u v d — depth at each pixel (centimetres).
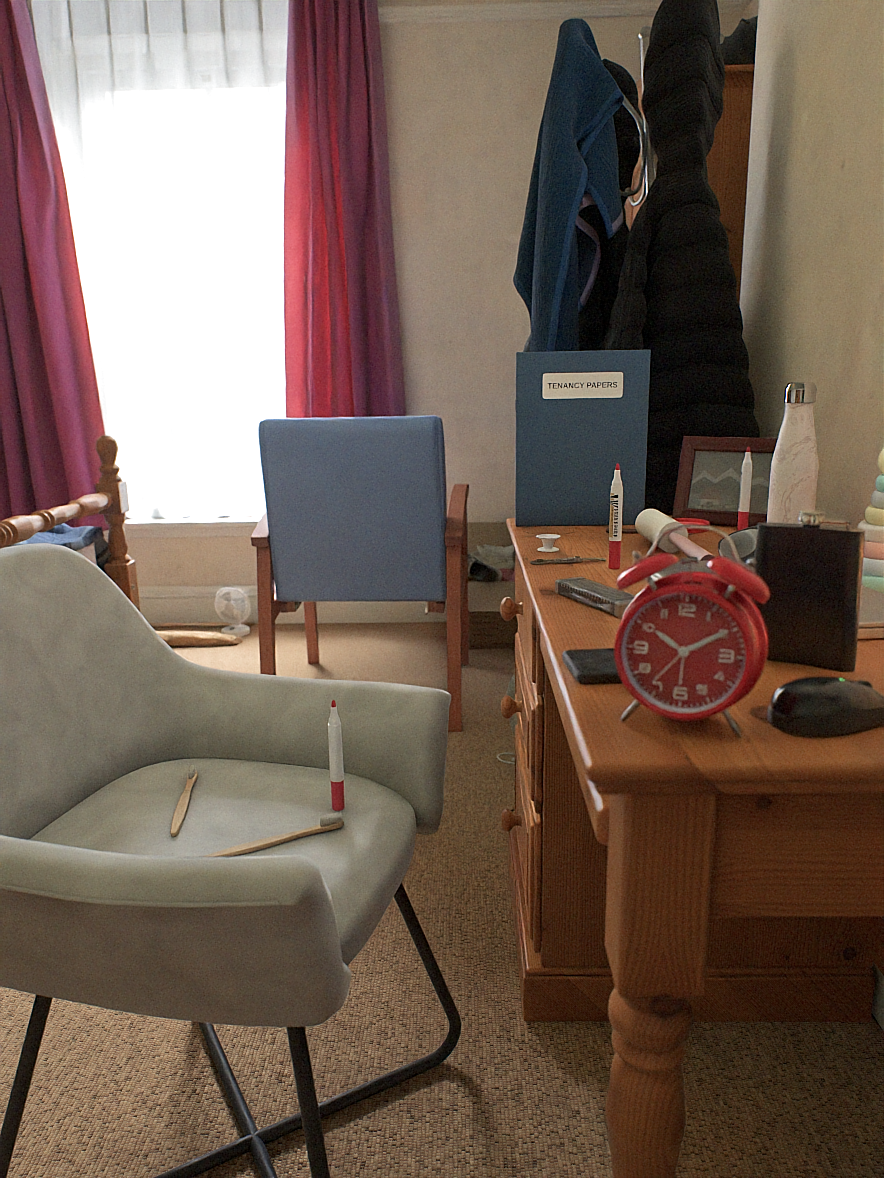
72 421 340.7
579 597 103.4
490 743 246.1
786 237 178.0
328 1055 133.0
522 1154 115.4
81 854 79.9
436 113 325.0
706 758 60.8
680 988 66.5
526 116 324.4
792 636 79.9
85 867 78.6
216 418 354.9
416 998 145.0
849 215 149.2
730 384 175.3
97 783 118.0
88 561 124.5
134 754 125.0
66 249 332.9
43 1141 118.8
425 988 147.3
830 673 77.6
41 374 343.7
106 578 125.8
